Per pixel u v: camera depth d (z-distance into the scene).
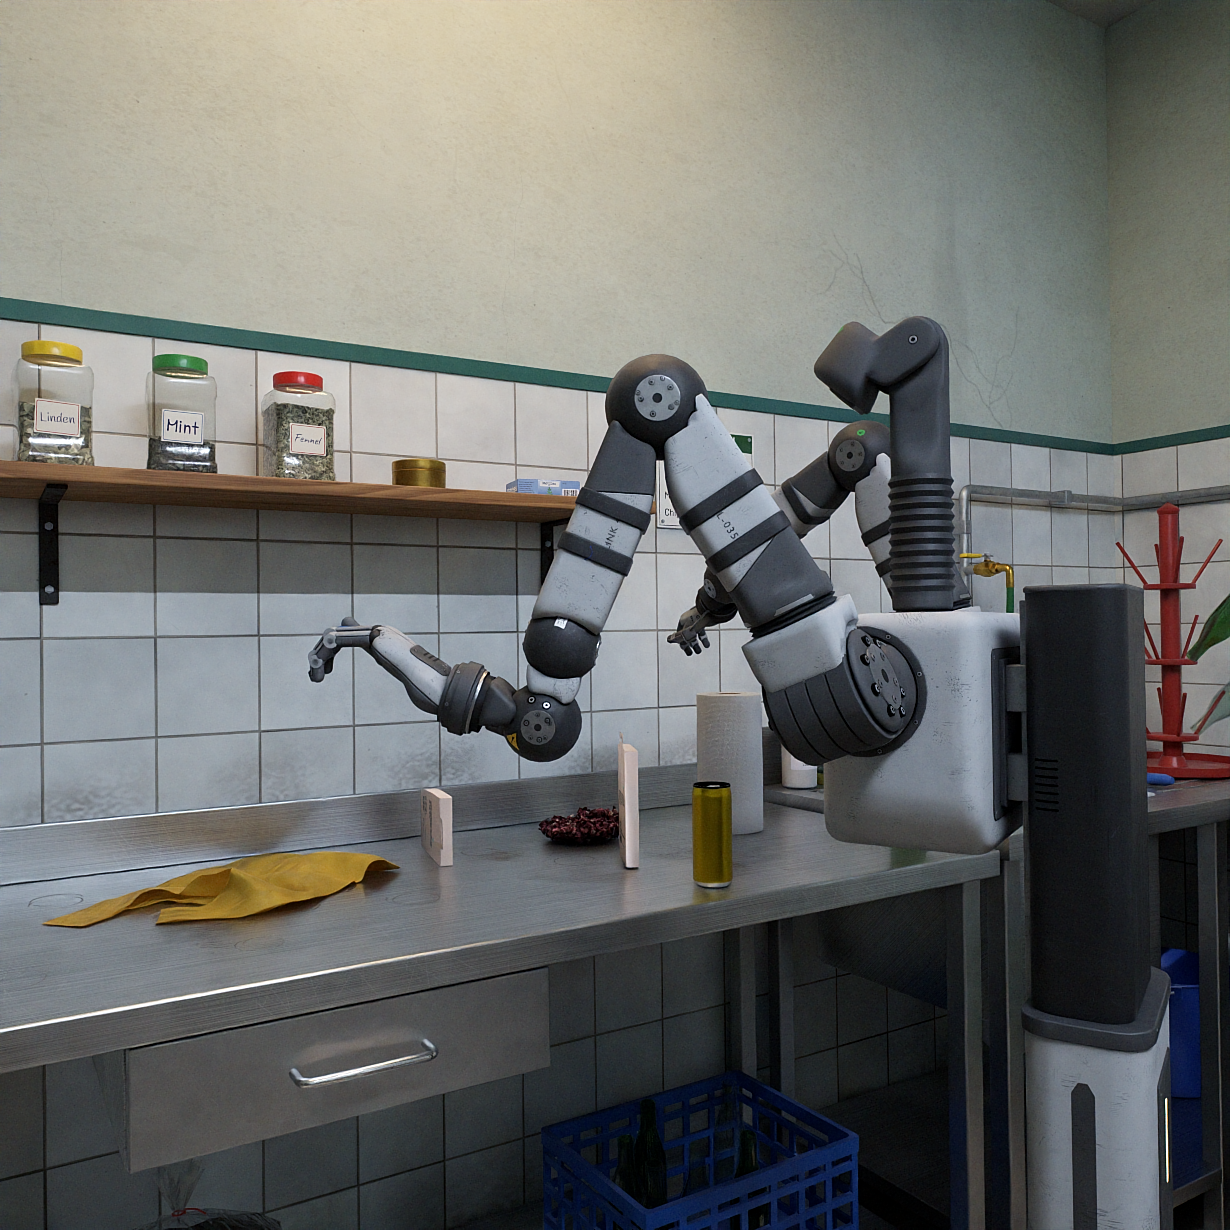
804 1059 2.223
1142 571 2.746
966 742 0.942
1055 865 0.942
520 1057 1.194
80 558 1.529
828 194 2.306
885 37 2.405
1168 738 2.283
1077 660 0.933
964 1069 1.594
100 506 1.544
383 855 1.624
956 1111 1.607
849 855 1.581
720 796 1.389
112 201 1.564
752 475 0.892
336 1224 1.706
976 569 2.403
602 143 2.008
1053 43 2.720
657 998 2.034
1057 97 2.725
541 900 1.340
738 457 0.893
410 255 1.805
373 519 1.757
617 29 2.030
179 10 1.617
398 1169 1.761
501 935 1.188
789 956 2.119
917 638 0.964
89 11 1.552
